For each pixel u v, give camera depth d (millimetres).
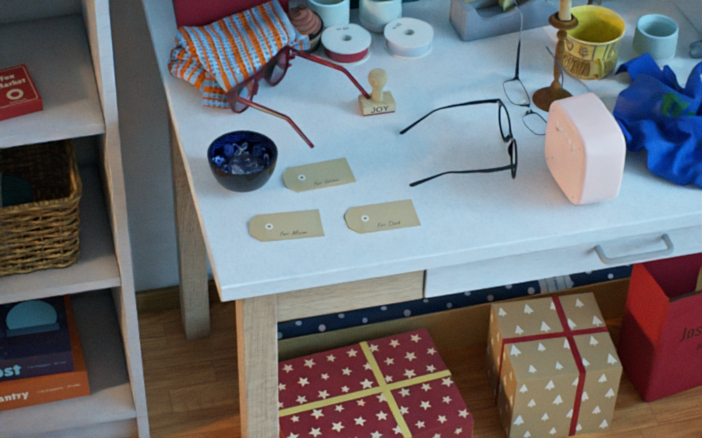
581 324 2771
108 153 2329
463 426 2677
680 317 2726
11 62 2396
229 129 2209
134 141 2730
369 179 2141
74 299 2884
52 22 2472
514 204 2112
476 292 2983
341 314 2934
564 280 3014
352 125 2222
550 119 2109
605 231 2089
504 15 2362
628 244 2171
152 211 2843
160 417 2804
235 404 2831
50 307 2715
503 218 2092
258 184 2088
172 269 2946
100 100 2335
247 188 2087
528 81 2304
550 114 2106
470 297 2976
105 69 2228
